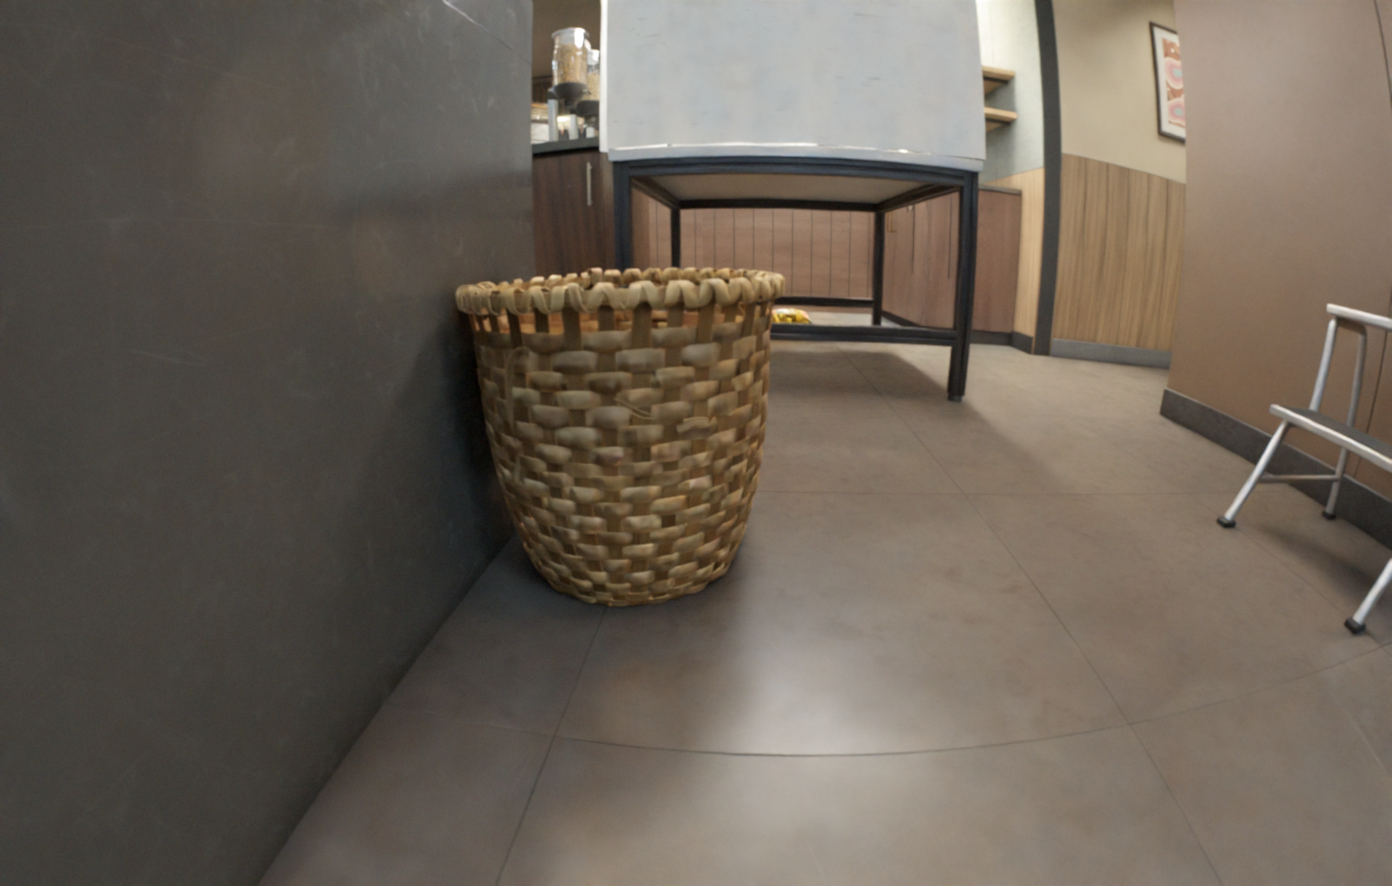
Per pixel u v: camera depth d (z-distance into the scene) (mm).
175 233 243
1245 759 324
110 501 210
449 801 391
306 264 383
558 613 669
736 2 1250
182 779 229
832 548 815
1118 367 2364
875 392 1729
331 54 349
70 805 135
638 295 500
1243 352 1099
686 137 1415
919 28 1223
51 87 116
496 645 603
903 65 1266
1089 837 315
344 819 350
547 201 2011
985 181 2940
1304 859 195
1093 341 2484
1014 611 632
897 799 396
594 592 669
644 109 1390
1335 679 358
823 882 328
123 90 168
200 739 255
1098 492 958
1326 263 732
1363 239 593
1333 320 600
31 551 150
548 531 636
